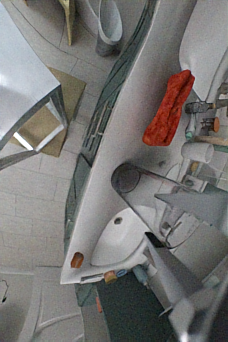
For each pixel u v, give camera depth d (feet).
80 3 1.725
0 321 2.562
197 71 1.299
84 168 1.691
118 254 1.972
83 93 2.784
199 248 1.337
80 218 1.010
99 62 2.514
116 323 1.044
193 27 1.016
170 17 0.581
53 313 2.868
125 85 0.712
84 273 1.420
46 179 3.323
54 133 2.544
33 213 3.540
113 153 0.892
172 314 0.174
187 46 1.136
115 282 1.731
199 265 1.242
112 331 0.954
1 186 2.776
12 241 3.535
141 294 1.601
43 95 0.643
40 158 3.023
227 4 0.913
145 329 1.046
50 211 3.782
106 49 2.094
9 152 2.580
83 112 3.007
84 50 2.189
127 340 0.920
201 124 1.196
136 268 1.906
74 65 2.324
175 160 1.229
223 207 0.165
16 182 2.956
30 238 3.834
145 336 0.987
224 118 1.258
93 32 2.041
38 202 3.480
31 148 2.449
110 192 1.031
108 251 1.978
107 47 2.011
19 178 2.958
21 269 4.145
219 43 1.029
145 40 0.595
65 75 2.355
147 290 1.708
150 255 1.755
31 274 4.223
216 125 1.031
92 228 1.119
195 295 0.169
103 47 2.024
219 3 0.914
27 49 0.469
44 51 1.868
